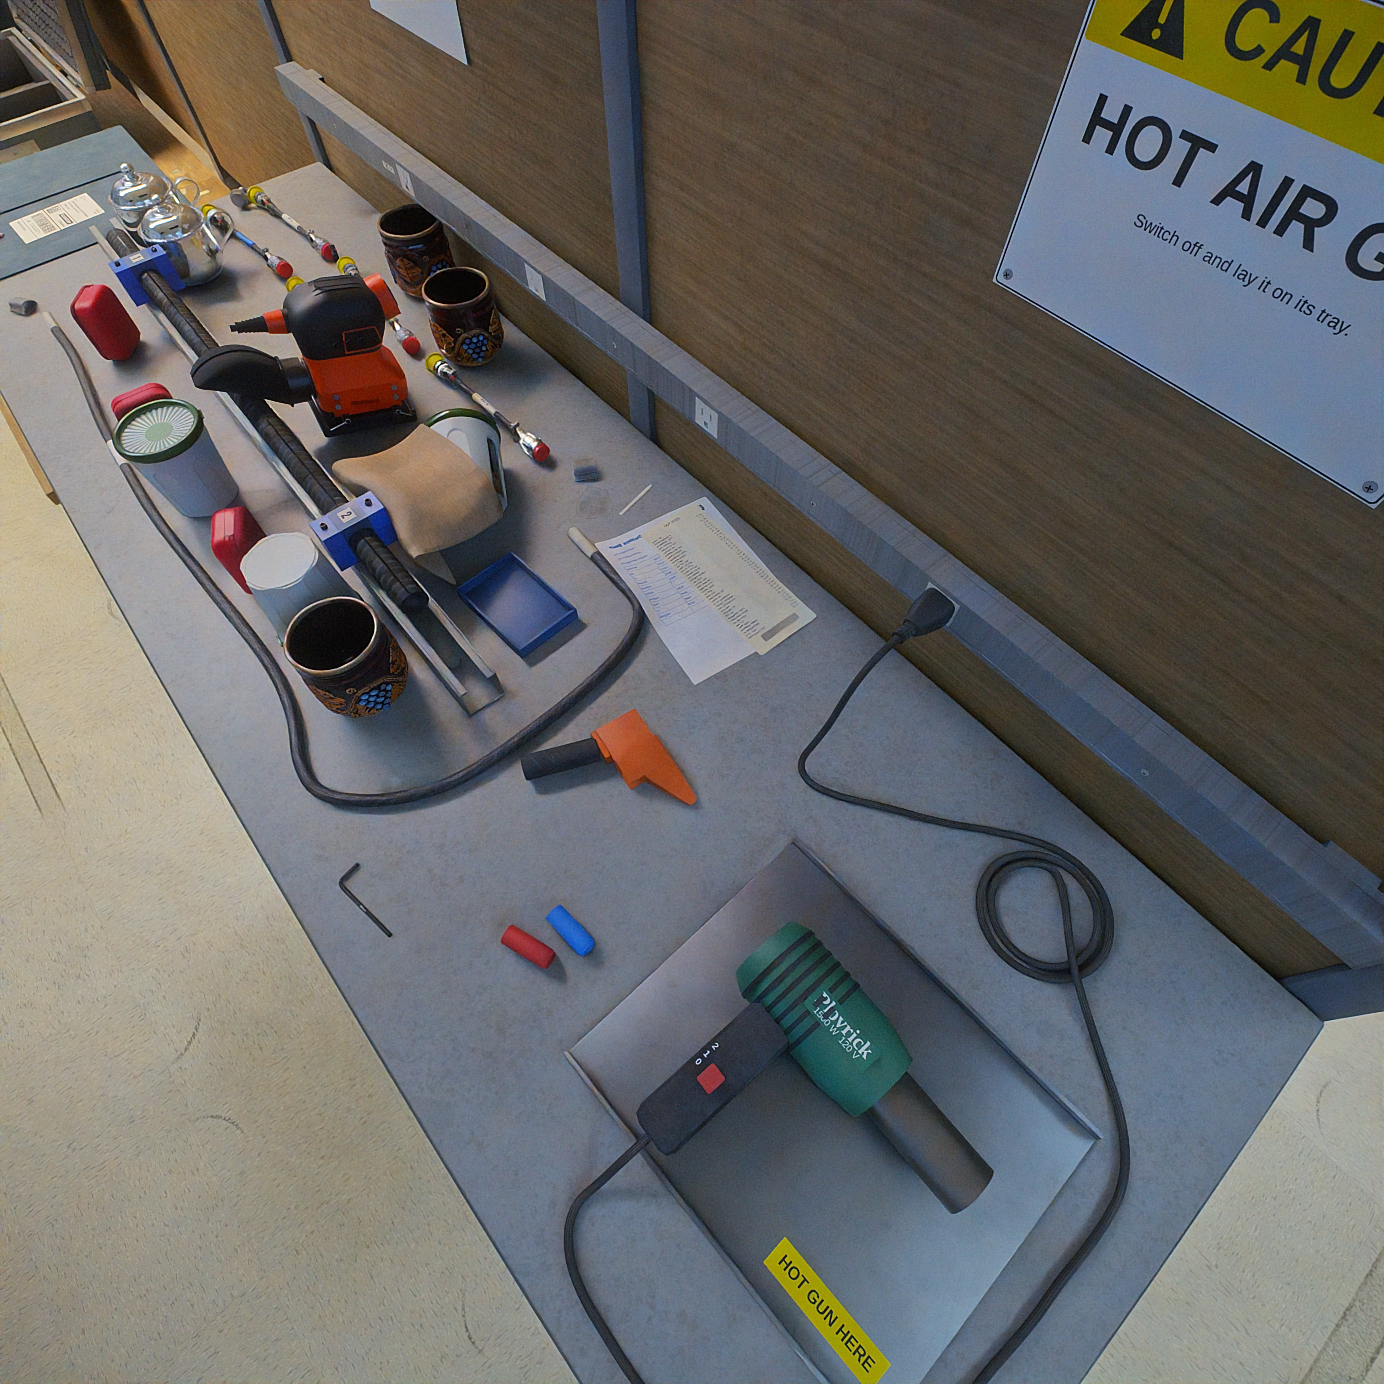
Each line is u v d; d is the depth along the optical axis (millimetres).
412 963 618
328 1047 1394
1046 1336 501
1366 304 337
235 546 734
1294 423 389
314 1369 1159
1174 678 545
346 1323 1190
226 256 1116
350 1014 1424
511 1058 584
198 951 1475
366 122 1000
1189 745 548
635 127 638
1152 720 558
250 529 761
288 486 858
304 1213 1264
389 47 886
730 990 608
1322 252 339
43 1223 1245
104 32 2032
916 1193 540
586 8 607
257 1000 1432
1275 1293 1222
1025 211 434
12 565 1950
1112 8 345
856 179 510
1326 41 297
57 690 1765
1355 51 292
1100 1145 559
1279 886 520
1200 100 341
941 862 667
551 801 691
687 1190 539
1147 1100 574
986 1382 484
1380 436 362
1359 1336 1191
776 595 809
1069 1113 566
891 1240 525
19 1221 1245
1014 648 593
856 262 551
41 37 1898
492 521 804
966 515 613
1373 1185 1300
